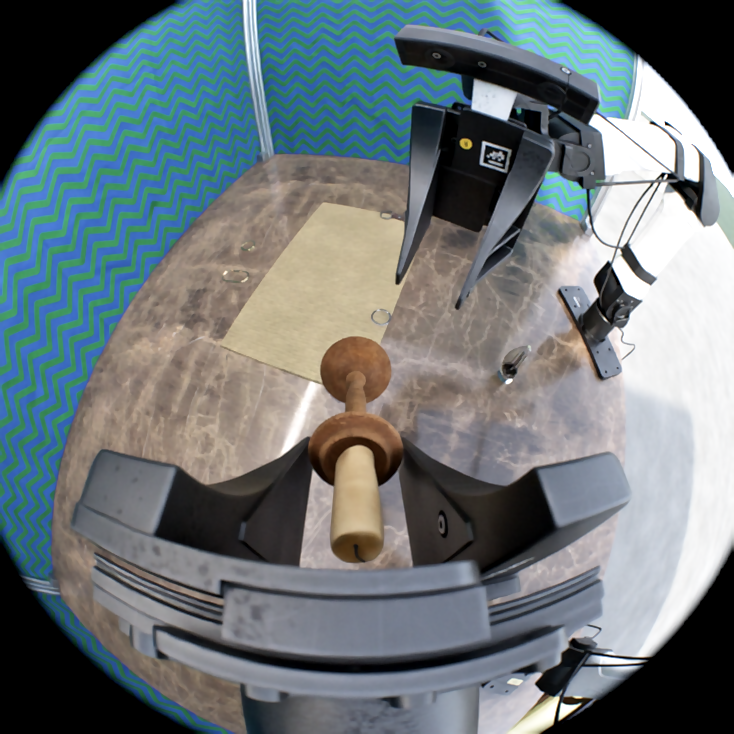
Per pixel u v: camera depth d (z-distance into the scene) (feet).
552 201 2.089
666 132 0.314
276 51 1.379
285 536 0.289
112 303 1.451
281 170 2.305
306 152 2.433
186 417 1.289
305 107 1.962
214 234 1.893
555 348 1.482
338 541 0.248
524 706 0.476
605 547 0.963
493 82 0.355
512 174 0.458
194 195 1.861
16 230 0.440
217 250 1.807
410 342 1.483
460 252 1.787
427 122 0.455
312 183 2.163
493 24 0.802
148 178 1.335
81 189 0.835
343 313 1.541
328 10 0.949
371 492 0.309
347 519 0.262
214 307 1.583
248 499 0.203
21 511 0.539
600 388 1.371
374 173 2.238
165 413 1.292
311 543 1.064
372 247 1.767
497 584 0.202
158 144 1.245
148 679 0.433
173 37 0.557
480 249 0.541
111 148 0.885
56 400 1.061
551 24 0.515
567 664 0.402
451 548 0.216
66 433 1.154
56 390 1.059
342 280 1.642
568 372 1.416
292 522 0.324
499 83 0.349
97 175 0.903
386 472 0.406
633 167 0.528
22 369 0.741
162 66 0.746
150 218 1.530
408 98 1.718
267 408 1.324
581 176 0.618
